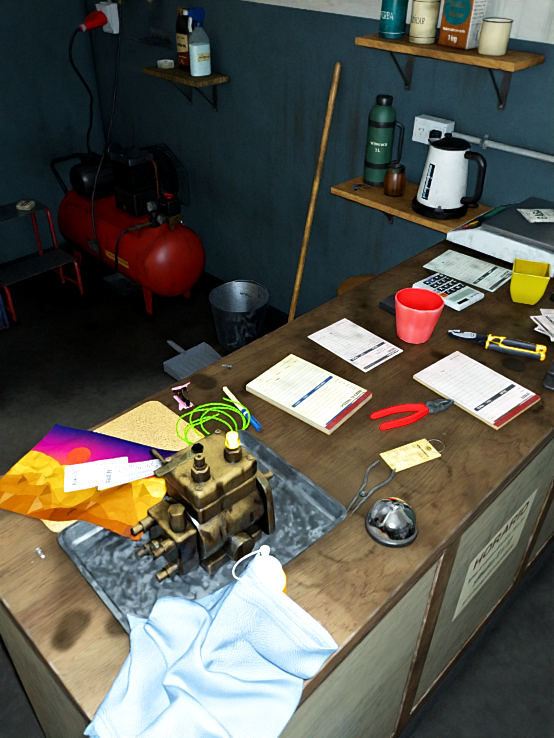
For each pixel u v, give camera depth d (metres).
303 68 2.417
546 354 1.409
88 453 1.127
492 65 1.735
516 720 1.687
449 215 2.003
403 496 1.062
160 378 2.885
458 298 1.578
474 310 1.560
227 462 0.874
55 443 1.153
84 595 0.901
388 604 0.914
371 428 1.200
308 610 0.887
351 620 0.876
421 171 2.238
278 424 1.205
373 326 1.493
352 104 2.327
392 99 2.110
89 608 0.885
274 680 0.798
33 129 3.311
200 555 0.903
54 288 3.546
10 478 1.076
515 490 1.299
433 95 2.087
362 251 2.591
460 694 1.741
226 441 0.861
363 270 2.631
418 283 1.639
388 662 1.148
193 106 2.960
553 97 1.827
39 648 0.837
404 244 2.425
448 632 1.436
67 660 0.824
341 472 1.105
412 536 0.978
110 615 0.877
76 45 3.284
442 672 1.586
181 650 0.801
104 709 0.737
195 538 0.874
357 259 2.629
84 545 0.970
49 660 0.824
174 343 3.014
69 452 1.128
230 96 2.759
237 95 2.727
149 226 3.058
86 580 0.921
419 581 1.061
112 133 3.543
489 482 1.091
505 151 1.993
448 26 1.846
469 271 1.726
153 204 2.950
